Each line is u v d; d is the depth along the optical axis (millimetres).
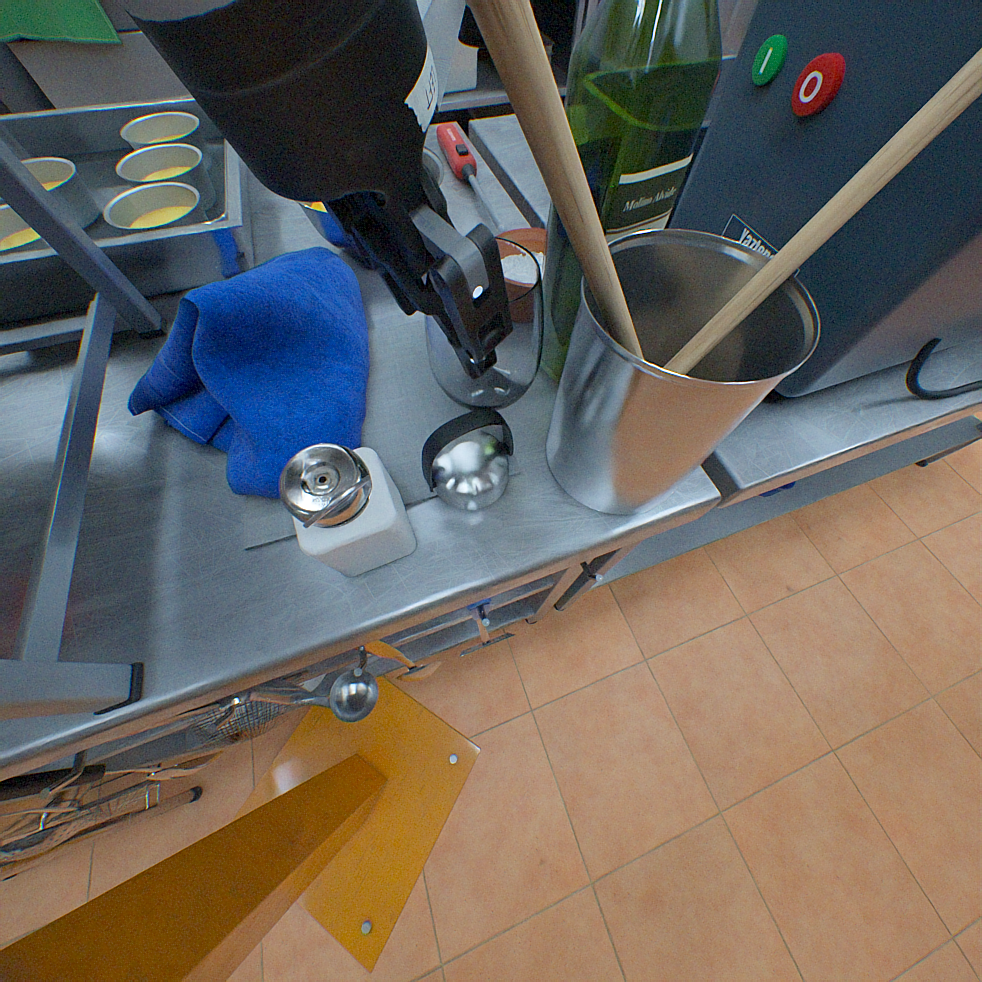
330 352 292
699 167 312
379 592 246
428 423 307
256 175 126
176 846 829
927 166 193
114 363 337
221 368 246
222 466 289
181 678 221
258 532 261
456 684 986
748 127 268
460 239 134
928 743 941
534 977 747
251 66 92
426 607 245
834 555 1169
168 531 264
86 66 1093
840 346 257
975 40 168
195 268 368
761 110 257
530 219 489
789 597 1106
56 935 270
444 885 806
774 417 320
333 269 310
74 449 242
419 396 320
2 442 296
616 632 1053
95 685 194
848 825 864
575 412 218
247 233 405
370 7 94
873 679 1007
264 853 454
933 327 276
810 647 1042
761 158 266
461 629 863
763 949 769
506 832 849
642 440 195
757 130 263
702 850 840
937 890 815
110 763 601
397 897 788
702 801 880
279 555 257
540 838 845
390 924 769
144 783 456
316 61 94
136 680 216
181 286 378
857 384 340
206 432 284
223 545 260
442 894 800
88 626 234
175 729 511
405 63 108
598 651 1029
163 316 367
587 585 782
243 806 853
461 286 137
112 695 201
